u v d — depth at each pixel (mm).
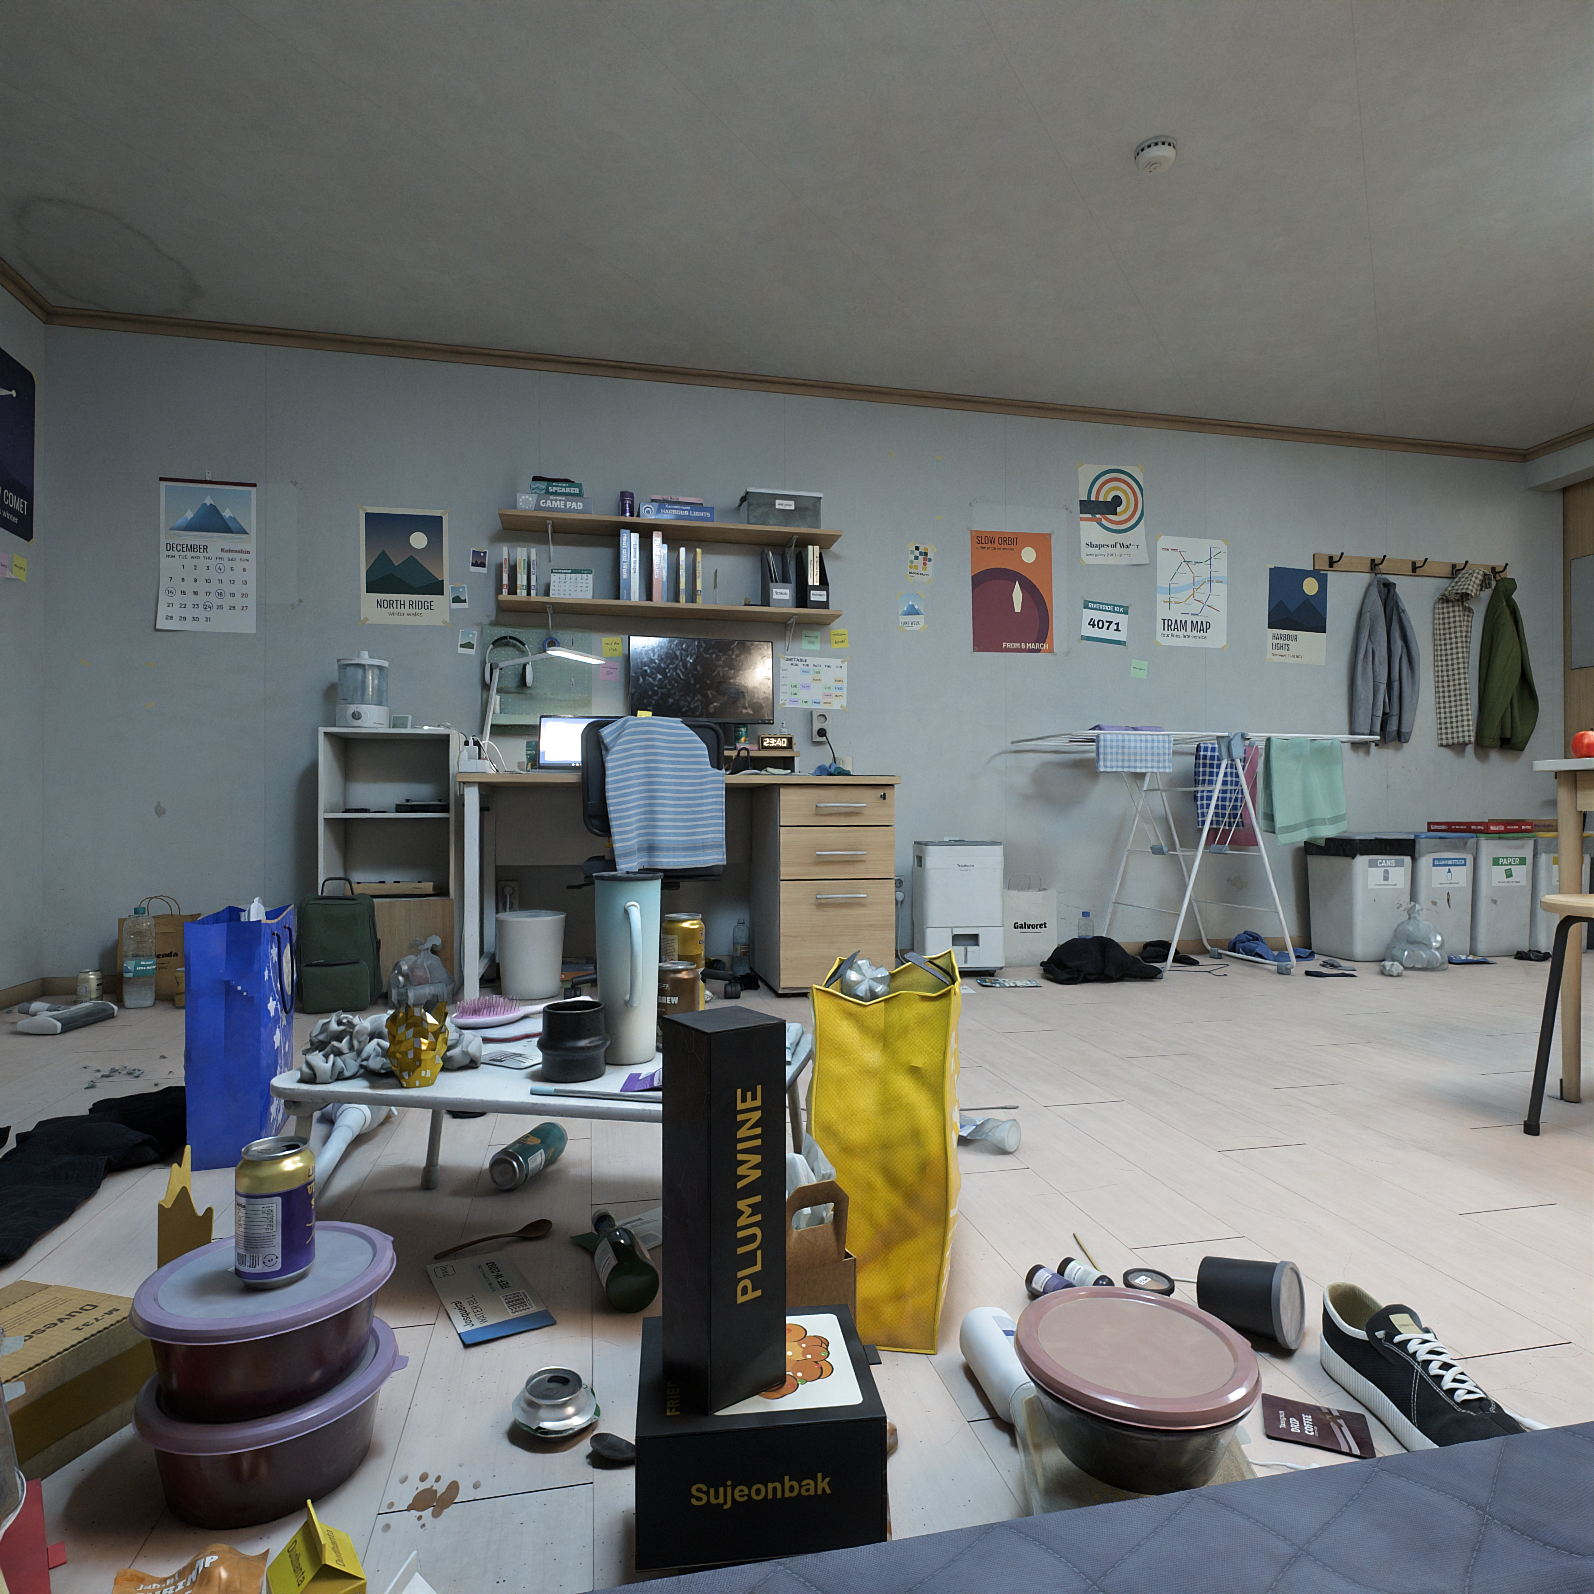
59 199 2646
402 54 2141
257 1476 818
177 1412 831
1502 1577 416
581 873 3600
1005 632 3968
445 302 3183
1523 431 4272
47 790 3228
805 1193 940
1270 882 3541
